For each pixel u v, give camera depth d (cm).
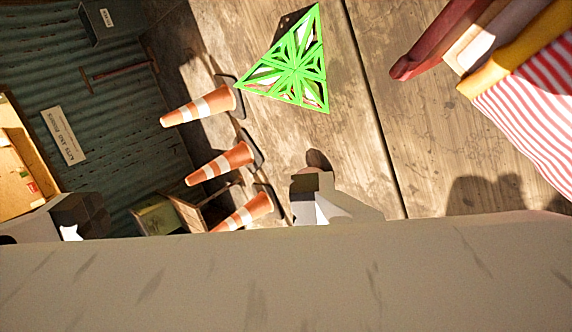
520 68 11.7
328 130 33.9
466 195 25.4
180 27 225.2
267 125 42.1
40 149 253.8
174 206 269.5
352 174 34.1
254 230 7.3
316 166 38.1
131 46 286.8
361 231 6.7
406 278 5.4
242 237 7.0
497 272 5.3
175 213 273.1
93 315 5.4
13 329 5.4
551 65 11.1
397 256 5.9
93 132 276.3
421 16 22.1
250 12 35.0
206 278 6.0
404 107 26.1
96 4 239.7
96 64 272.5
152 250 6.9
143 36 282.2
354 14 25.8
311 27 29.0
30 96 247.6
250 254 6.4
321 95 32.4
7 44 238.5
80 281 6.2
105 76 264.7
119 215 293.4
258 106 41.8
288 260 6.1
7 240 8.6
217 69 212.6
